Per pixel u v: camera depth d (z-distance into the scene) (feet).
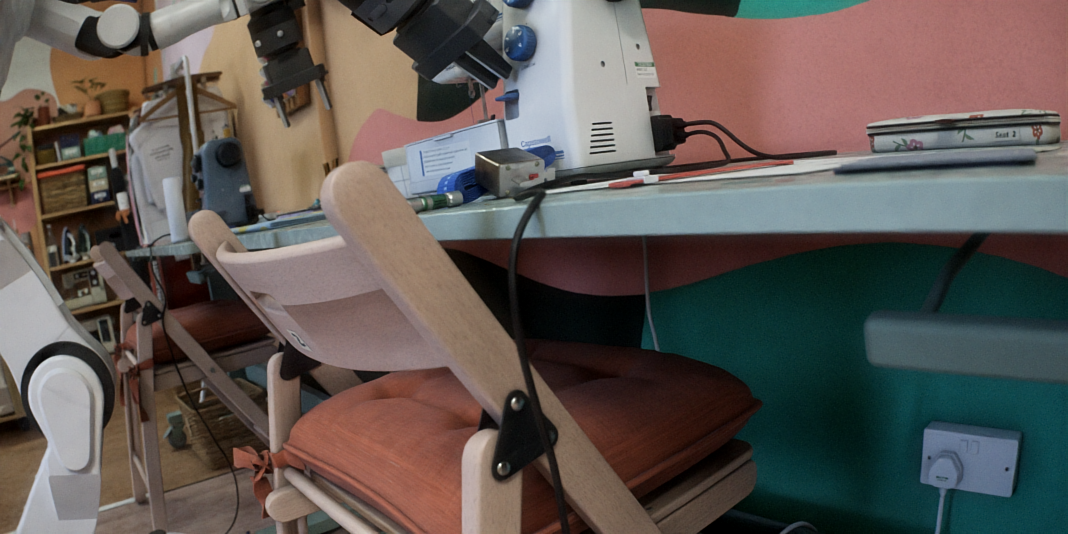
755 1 2.944
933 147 1.854
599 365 2.335
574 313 4.481
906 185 0.722
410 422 1.968
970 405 2.496
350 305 1.471
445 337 1.311
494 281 5.110
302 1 3.577
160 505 4.635
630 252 3.977
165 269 8.682
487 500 1.384
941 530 2.665
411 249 1.259
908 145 1.928
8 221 13.245
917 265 2.614
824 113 2.821
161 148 8.144
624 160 2.406
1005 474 2.279
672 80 3.457
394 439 1.907
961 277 2.453
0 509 5.492
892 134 1.967
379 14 2.130
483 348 1.368
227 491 5.921
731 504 2.086
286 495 2.411
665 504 1.887
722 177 1.293
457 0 2.211
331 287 1.455
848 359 2.981
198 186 6.114
